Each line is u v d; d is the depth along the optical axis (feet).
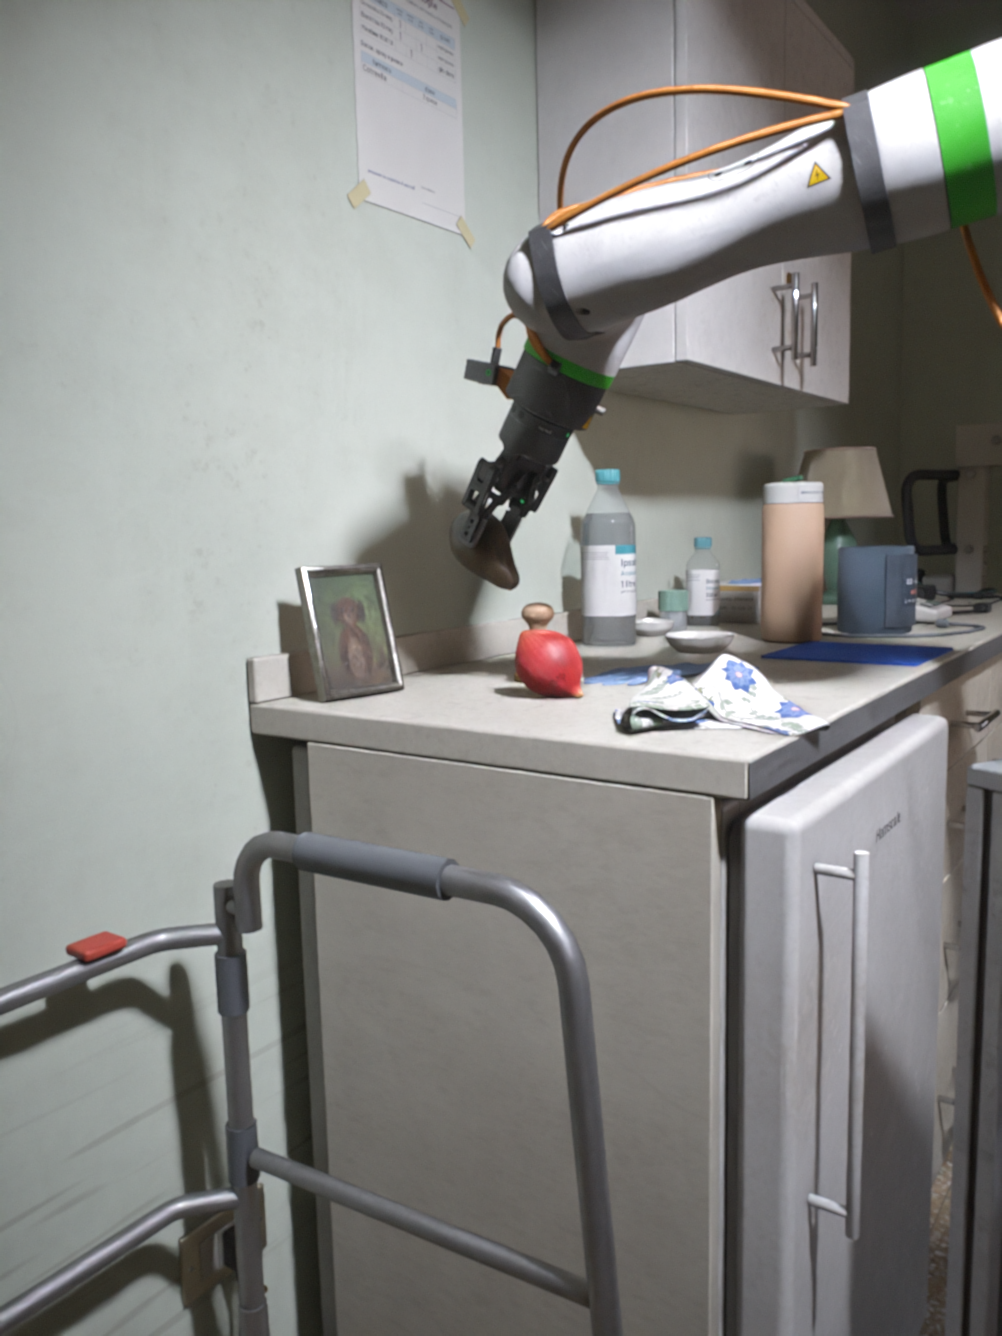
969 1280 2.903
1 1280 3.105
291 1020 4.035
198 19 3.421
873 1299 3.666
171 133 3.363
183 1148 3.639
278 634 3.867
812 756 3.062
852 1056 2.828
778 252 2.883
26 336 3.005
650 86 4.680
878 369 9.900
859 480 7.301
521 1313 3.353
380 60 4.125
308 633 3.707
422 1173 3.536
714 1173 2.899
